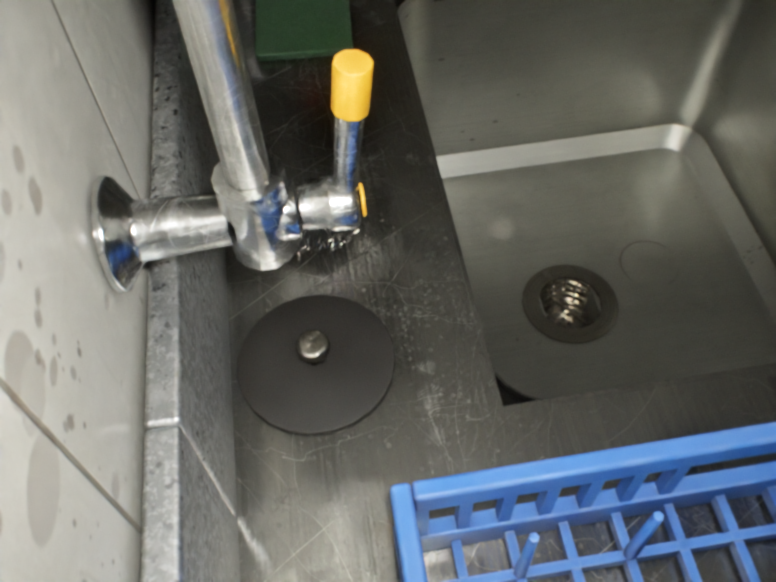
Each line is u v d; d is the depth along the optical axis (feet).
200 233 1.258
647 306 3.078
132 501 1.213
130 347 1.329
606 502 1.603
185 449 1.309
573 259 3.223
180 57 1.870
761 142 3.044
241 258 1.333
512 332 3.029
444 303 2.017
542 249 3.258
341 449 1.794
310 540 1.676
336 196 1.266
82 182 1.199
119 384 1.235
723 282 3.131
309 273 2.086
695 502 1.667
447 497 1.395
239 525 1.699
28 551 0.827
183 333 1.430
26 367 0.892
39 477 0.883
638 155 3.545
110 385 1.189
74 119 1.206
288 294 2.049
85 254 1.162
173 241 1.258
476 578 1.569
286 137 2.386
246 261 1.328
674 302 3.085
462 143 3.435
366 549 1.661
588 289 3.161
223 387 1.780
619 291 3.124
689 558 1.579
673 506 1.642
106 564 1.057
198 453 1.424
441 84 3.142
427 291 2.040
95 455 1.077
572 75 3.213
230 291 2.060
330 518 1.702
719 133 3.351
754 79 3.028
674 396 1.844
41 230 1.000
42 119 1.064
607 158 3.537
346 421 1.819
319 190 1.280
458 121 3.323
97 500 1.059
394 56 2.590
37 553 0.848
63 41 1.209
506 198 3.425
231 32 0.988
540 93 3.266
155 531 1.201
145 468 1.263
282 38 2.617
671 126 3.536
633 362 2.937
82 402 1.057
